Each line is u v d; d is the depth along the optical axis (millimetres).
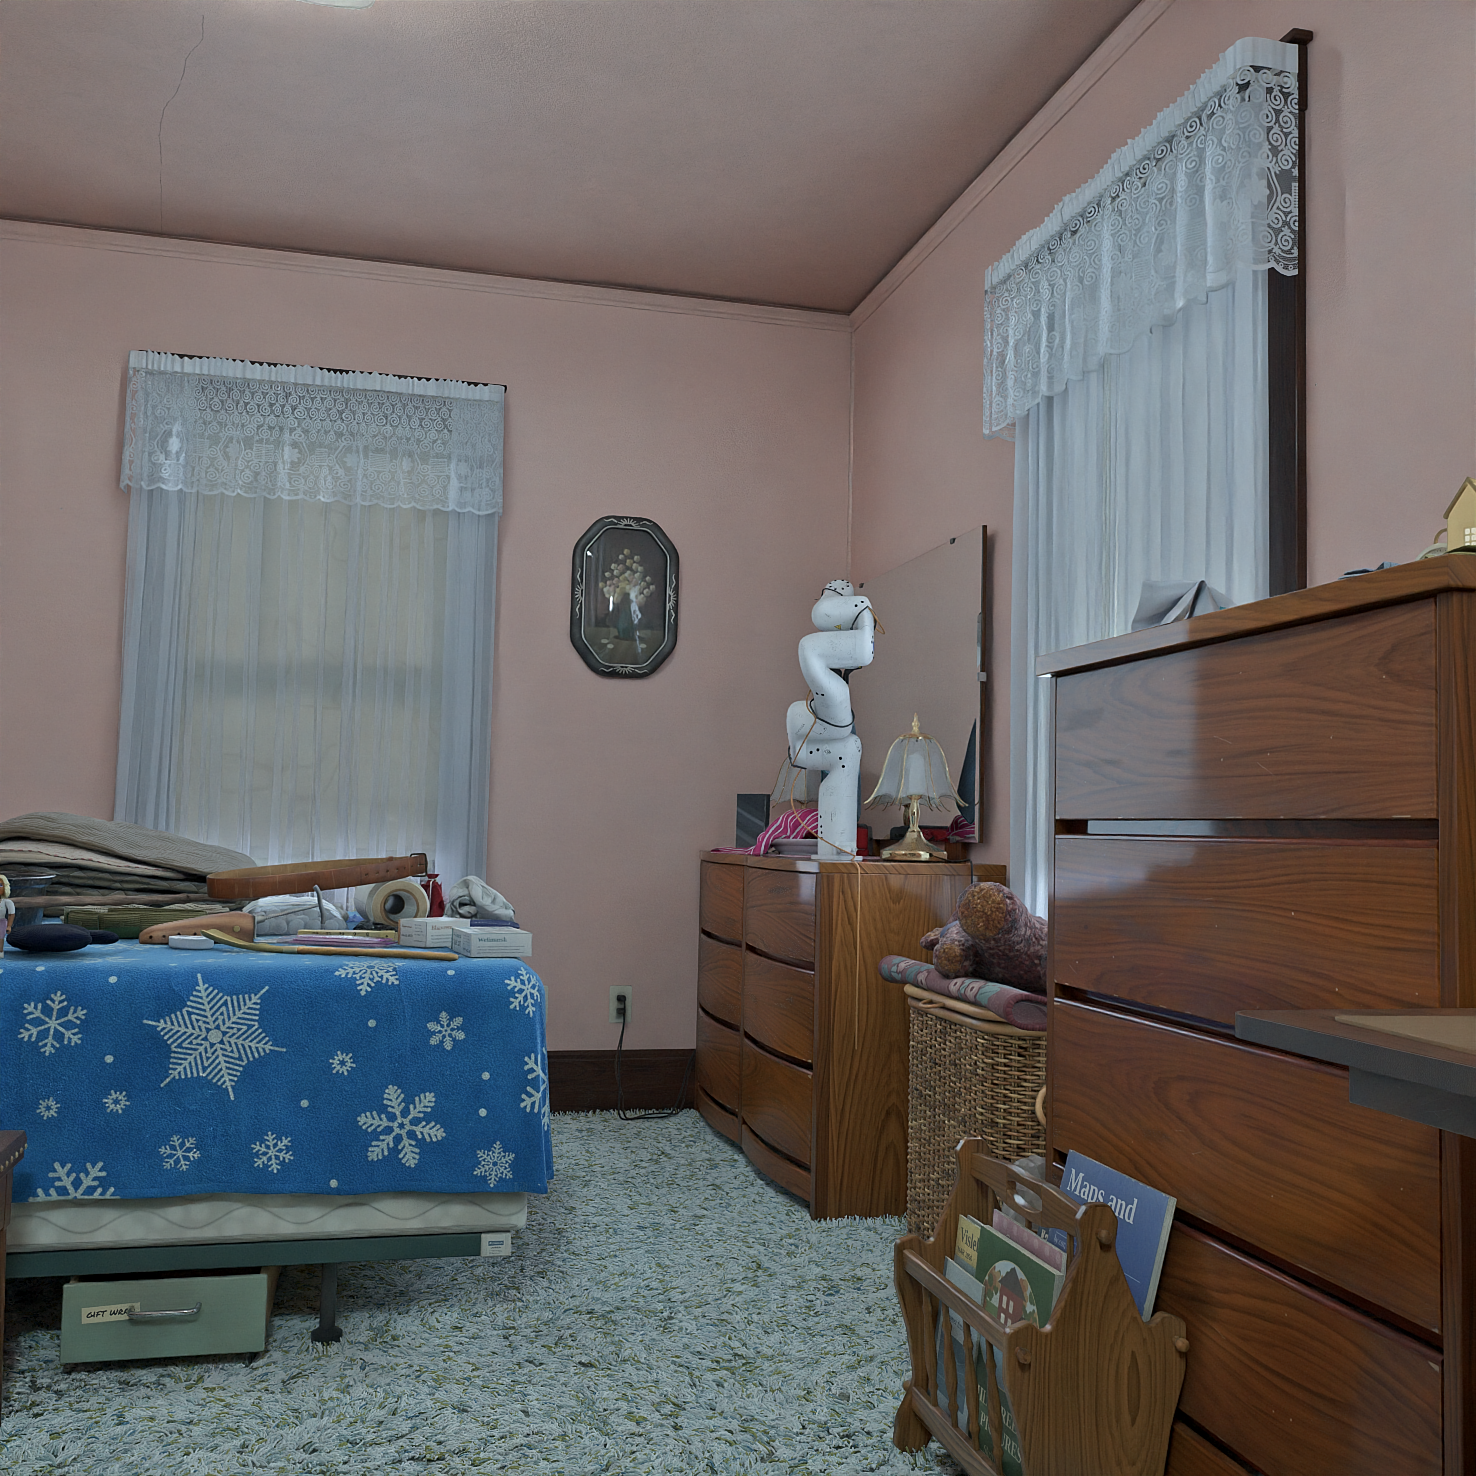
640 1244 3056
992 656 3601
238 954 2536
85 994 2280
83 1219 2279
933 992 2982
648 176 3828
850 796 3531
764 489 4695
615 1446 2061
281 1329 2502
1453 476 2059
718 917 4124
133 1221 2296
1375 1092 1107
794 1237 3141
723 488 4662
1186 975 1805
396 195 3981
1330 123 2365
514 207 4040
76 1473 1940
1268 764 1655
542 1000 2479
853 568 4709
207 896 2985
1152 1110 1871
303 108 3506
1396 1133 1425
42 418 4177
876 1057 3308
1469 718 1374
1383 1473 1425
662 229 4165
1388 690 1462
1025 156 3526
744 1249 3049
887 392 4450
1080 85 3221
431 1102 2394
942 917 3367
